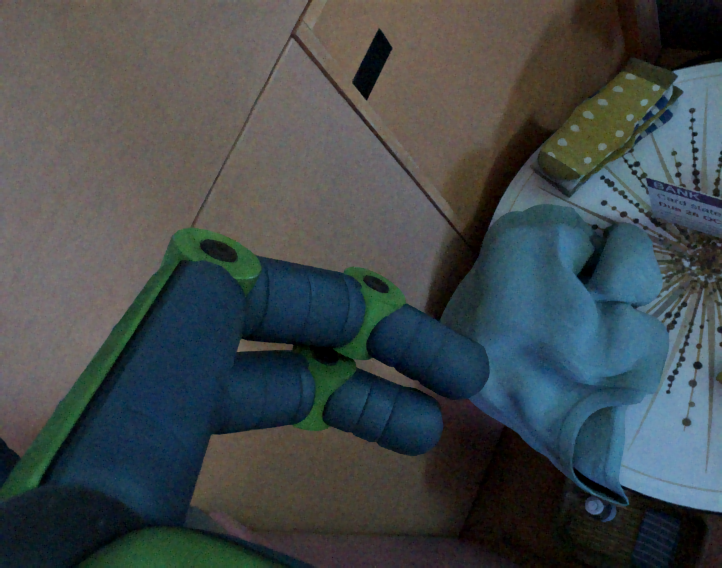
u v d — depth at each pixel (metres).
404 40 0.709
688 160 0.798
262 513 0.693
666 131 0.826
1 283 0.401
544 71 1.024
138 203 0.464
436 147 0.826
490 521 1.215
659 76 0.807
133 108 0.440
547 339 0.714
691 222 0.750
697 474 0.671
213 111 0.494
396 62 0.709
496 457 1.254
